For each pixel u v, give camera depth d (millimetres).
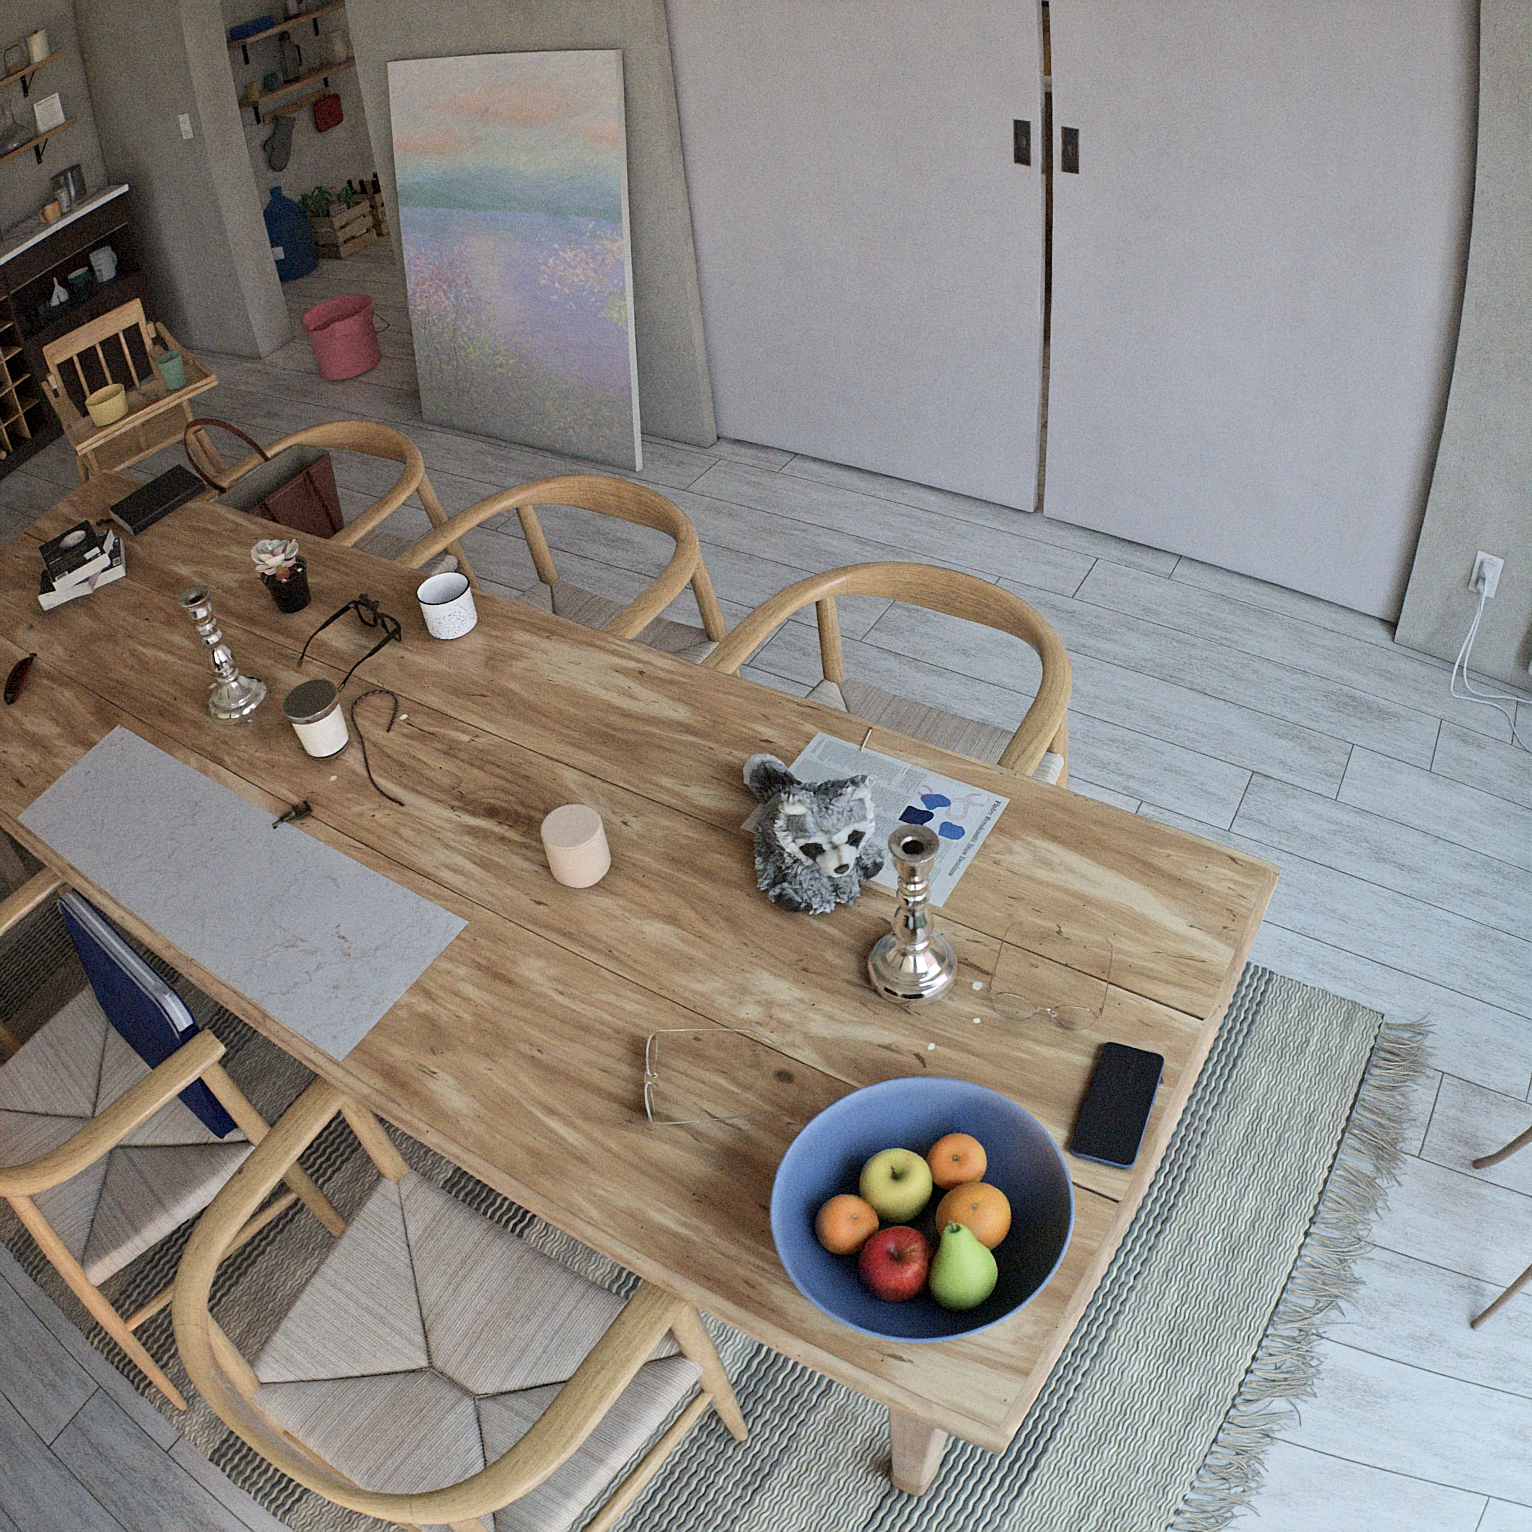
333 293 5431
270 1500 1681
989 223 2979
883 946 1484
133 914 1665
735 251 3463
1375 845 2521
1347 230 2446
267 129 5422
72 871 1742
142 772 1889
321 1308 1529
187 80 4041
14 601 2341
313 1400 1431
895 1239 1167
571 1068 1437
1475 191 2117
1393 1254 1843
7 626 2273
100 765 1913
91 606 2277
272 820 1781
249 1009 1533
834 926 1558
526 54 3220
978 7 2574
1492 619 2767
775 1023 1460
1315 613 3105
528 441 4052
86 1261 1570
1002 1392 1106
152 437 3278
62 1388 1813
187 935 1628
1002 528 3482
